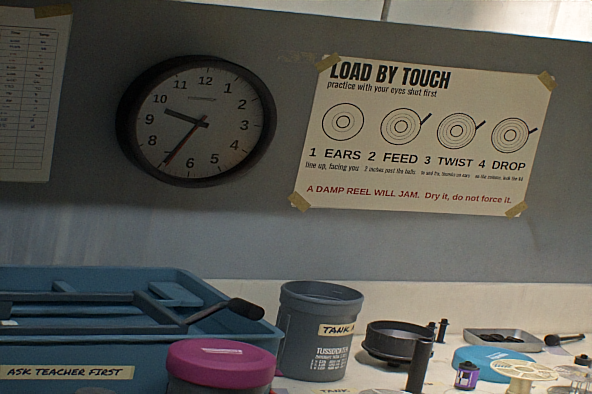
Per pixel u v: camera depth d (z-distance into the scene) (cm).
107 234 222.4
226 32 220.6
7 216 215.1
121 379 182.4
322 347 215.0
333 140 233.4
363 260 242.6
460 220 248.1
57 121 213.9
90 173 218.4
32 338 175.5
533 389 227.4
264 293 234.5
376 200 240.0
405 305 246.3
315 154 232.8
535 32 204.3
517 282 256.9
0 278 205.8
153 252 226.5
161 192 224.0
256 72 224.6
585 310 262.6
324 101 230.7
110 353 180.7
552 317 260.0
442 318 245.6
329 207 236.8
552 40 245.0
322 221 237.2
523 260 256.1
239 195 229.6
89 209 220.0
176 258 228.4
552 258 258.5
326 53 228.5
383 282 244.0
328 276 240.7
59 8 208.9
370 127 235.5
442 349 242.3
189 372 173.0
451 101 240.2
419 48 235.0
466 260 251.1
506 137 246.8
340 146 234.2
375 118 235.3
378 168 238.3
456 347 244.6
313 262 238.8
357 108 233.5
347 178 236.5
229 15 220.0
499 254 253.6
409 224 244.2
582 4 206.1
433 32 235.2
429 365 232.6
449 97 239.9
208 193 227.3
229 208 229.6
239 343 181.7
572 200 256.6
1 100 209.4
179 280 216.2
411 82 236.1
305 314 214.1
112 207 221.5
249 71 219.1
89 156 217.5
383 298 244.1
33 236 217.7
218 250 231.0
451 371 231.0
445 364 234.2
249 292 233.3
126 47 214.9
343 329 215.6
